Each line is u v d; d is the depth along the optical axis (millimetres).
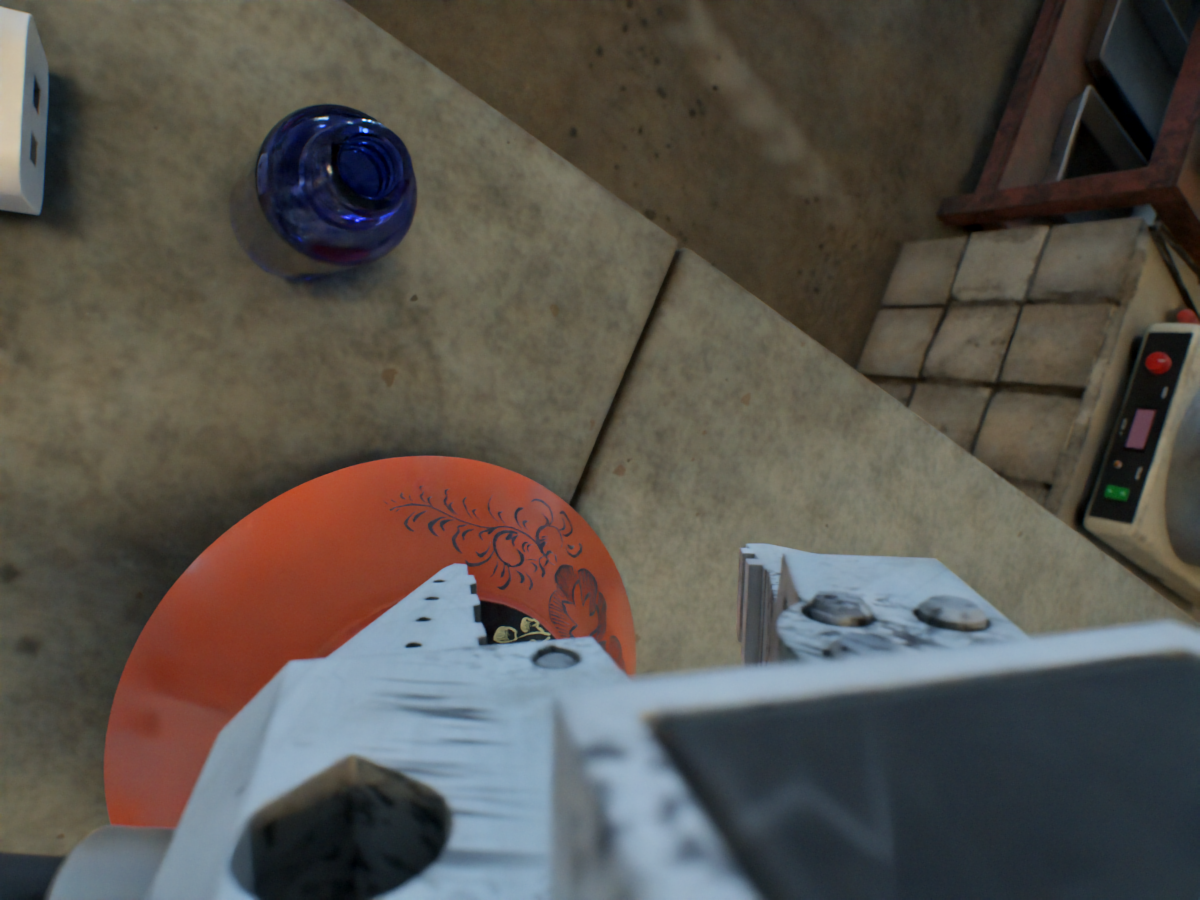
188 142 190
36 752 190
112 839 59
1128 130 1778
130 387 191
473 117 227
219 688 140
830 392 321
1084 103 1580
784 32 1360
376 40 210
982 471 386
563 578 176
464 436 239
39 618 187
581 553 184
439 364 232
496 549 165
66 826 195
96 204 182
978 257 1420
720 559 301
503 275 239
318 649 144
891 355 1498
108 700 197
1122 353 1173
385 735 53
